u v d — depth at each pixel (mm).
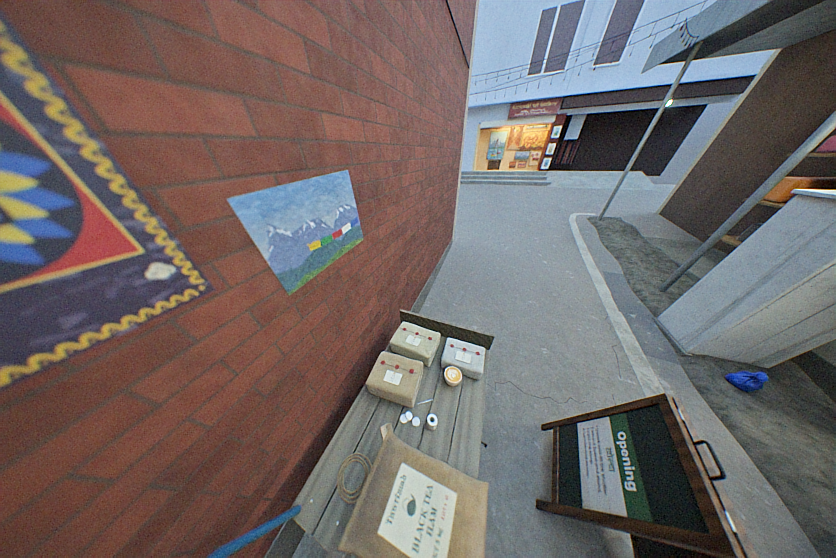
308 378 729
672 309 1671
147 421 340
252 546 626
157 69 272
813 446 980
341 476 680
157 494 371
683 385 1348
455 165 2357
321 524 588
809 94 1983
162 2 261
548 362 1583
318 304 701
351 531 522
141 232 293
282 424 651
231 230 406
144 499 354
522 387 1445
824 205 975
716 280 1392
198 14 294
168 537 401
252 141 405
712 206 2739
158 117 283
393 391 813
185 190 329
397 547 441
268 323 532
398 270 1352
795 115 2062
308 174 550
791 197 1737
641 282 2135
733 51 2338
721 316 1319
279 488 695
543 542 846
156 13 259
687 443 572
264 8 368
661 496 565
